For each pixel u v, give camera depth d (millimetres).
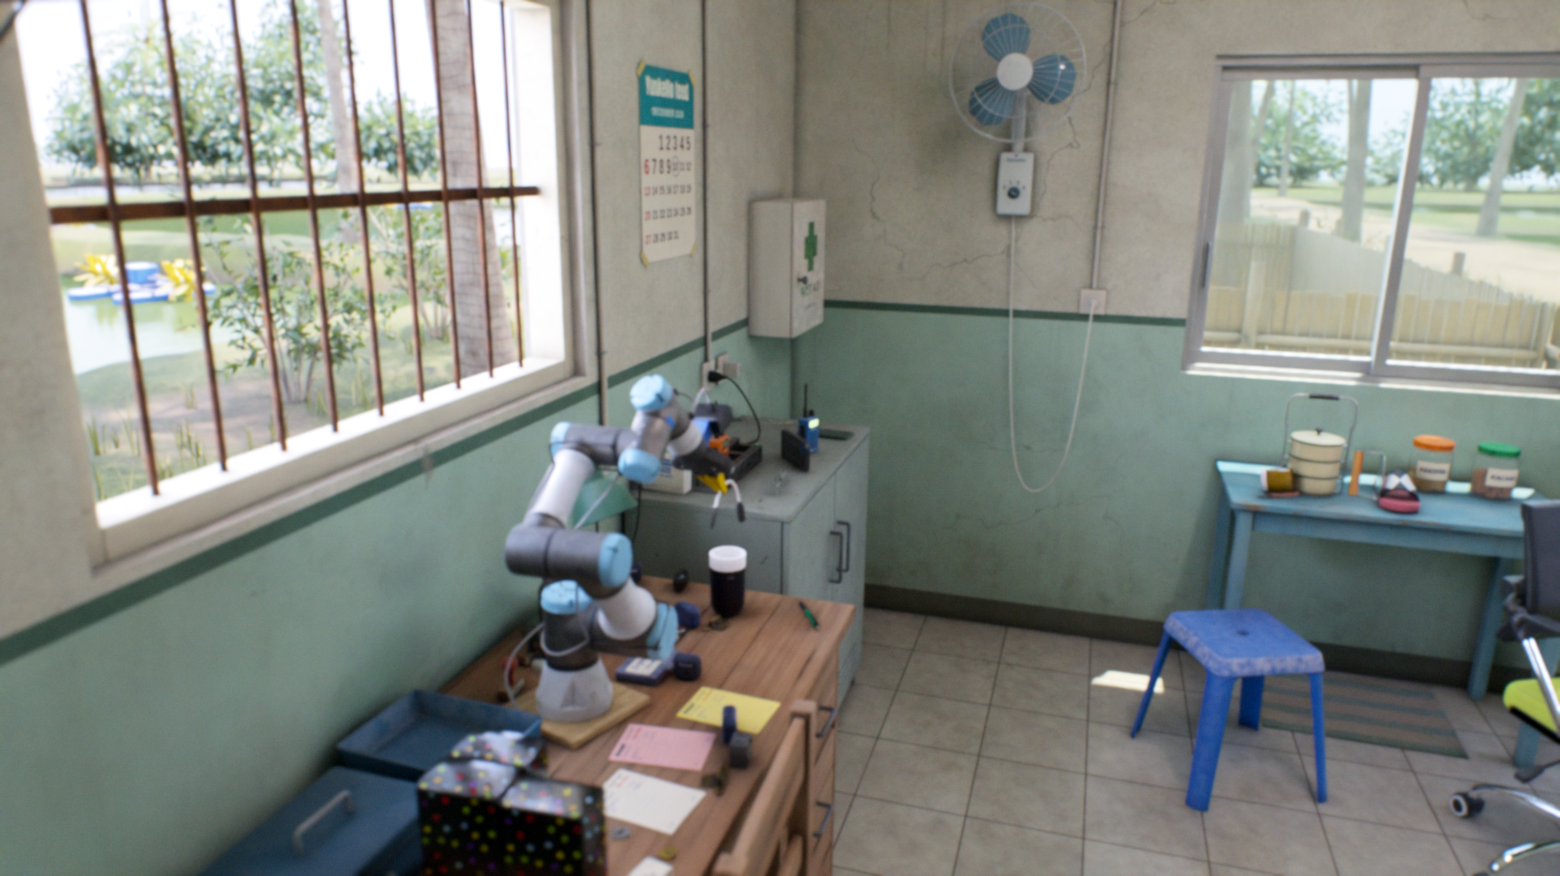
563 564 1446
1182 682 3403
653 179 2493
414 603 1730
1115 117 3272
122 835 1216
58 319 1117
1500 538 2807
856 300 3672
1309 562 3426
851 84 3493
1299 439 3023
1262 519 2984
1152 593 3611
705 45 2718
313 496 1478
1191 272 3317
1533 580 2361
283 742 1462
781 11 3330
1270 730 3117
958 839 2602
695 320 2846
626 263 2398
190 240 1319
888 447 3771
